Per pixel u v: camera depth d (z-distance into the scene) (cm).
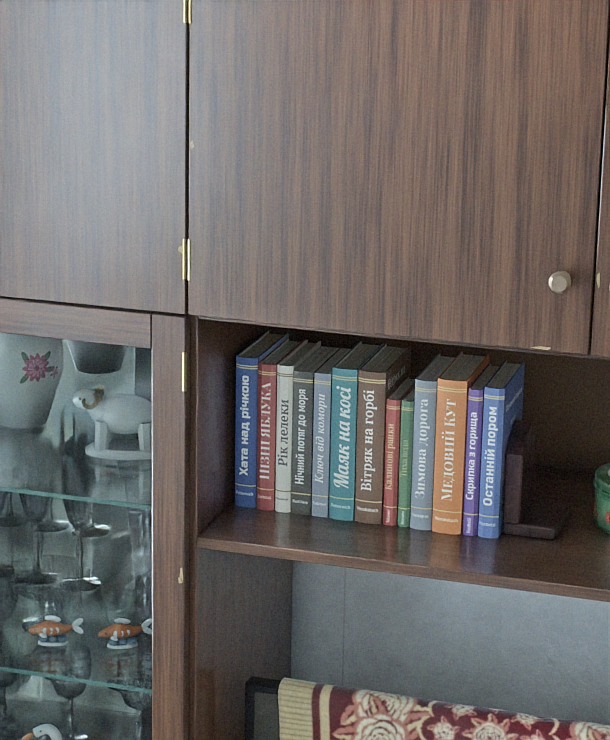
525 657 309.0
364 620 315.0
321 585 315.5
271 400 275.8
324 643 318.0
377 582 312.7
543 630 307.0
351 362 275.5
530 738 278.5
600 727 276.5
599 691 307.0
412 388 275.9
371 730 285.1
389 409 271.5
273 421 276.7
